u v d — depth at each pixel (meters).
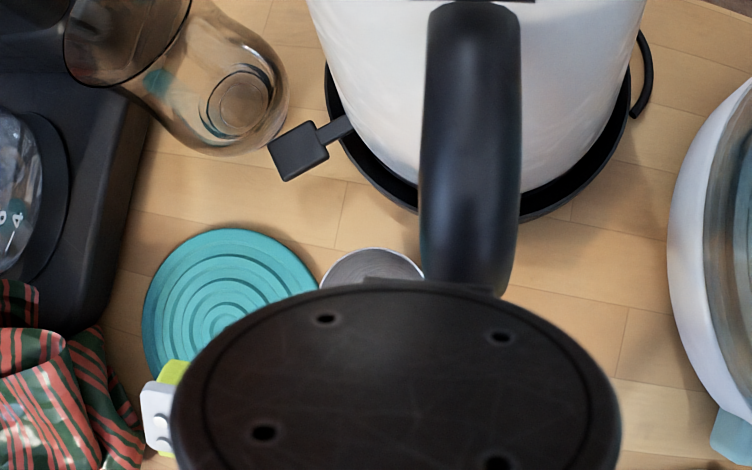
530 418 0.061
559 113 0.191
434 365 0.071
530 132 0.202
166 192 0.357
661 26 0.309
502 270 0.130
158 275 0.345
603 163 0.289
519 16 0.127
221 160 0.351
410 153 0.243
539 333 0.078
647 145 0.306
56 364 0.275
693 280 0.240
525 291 0.313
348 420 0.061
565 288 0.309
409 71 0.165
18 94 0.343
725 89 0.299
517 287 0.314
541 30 0.134
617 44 0.161
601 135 0.296
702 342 0.242
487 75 0.118
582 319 0.306
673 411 0.291
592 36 0.144
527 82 0.162
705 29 0.304
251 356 0.072
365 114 0.233
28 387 0.276
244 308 0.335
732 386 0.227
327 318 0.083
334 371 0.070
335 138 0.298
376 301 0.087
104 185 0.322
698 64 0.303
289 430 0.059
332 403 0.064
